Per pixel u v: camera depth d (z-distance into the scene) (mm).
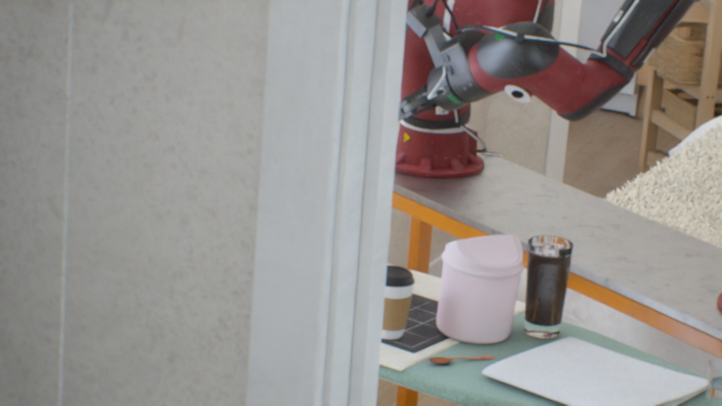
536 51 3202
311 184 1581
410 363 3278
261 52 1583
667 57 7047
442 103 3343
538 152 6554
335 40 1543
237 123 1606
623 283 3648
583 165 7685
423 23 3325
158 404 1697
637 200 4927
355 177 1606
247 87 1595
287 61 1561
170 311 1670
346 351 1657
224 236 1636
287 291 1612
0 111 1674
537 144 6545
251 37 1583
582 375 3257
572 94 3258
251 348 1636
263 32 1578
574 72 3253
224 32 1589
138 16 1610
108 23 1621
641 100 8364
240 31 1584
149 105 1627
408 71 4126
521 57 3201
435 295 3582
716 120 6019
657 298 3589
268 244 1607
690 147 5435
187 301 1662
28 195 1686
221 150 1617
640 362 3353
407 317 3363
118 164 1651
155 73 1618
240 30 1584
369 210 1630
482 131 6442
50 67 1648
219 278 1647
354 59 1560
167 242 1654
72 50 1637
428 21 3333
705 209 4913
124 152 1646
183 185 1636
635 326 4501
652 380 3274
